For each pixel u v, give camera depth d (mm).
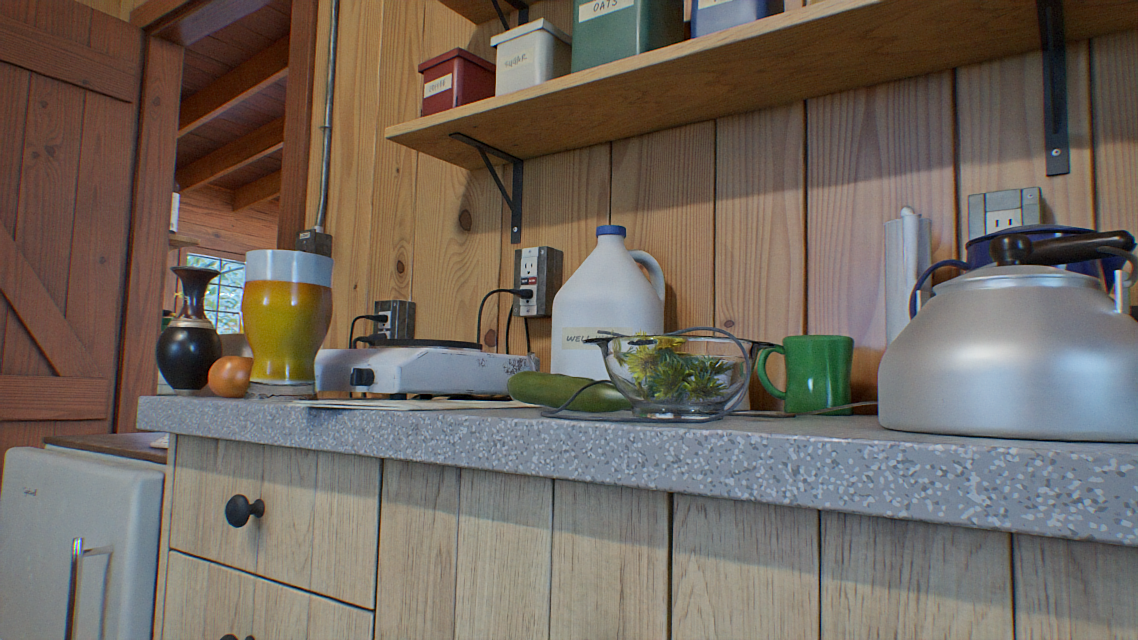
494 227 1313
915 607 391
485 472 581
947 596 383
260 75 3571
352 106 1599
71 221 2048
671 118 1068
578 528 524
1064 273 437
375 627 649
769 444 406
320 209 1602
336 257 1583
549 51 1077
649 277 1112
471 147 1221
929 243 794
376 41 1569
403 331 1387
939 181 883
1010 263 478
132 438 1203
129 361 2189
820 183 969
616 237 1010
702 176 1074
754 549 446
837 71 899
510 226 1290
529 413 622
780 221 996
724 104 1011
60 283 2020
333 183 1614
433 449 562
